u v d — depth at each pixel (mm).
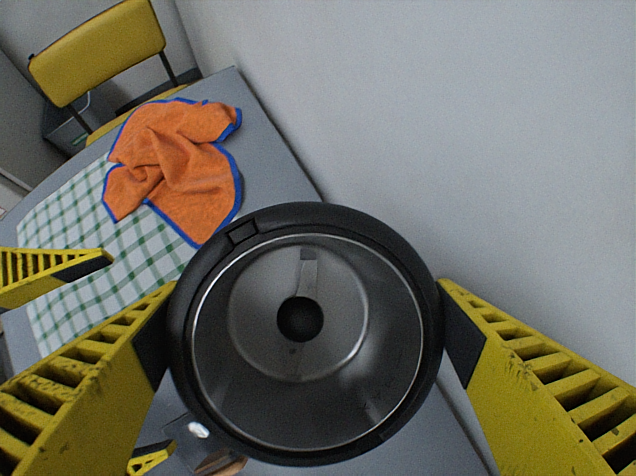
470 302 82
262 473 278
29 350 289
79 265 119
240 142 397
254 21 269
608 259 75
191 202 365
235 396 89
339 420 92
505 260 134
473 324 70
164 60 650
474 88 99
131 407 55
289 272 127
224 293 109
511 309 145
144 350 65
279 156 393
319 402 107
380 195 237
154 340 71
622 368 76
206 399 73
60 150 895
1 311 108
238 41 369
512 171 105
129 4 444
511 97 86
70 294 321
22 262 107
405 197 201
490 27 75
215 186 352
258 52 317
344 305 131
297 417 96
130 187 342
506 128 96
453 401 315
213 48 593
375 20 124
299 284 120
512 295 140
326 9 152
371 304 129
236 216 365
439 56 105
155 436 280
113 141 393
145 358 64
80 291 323
